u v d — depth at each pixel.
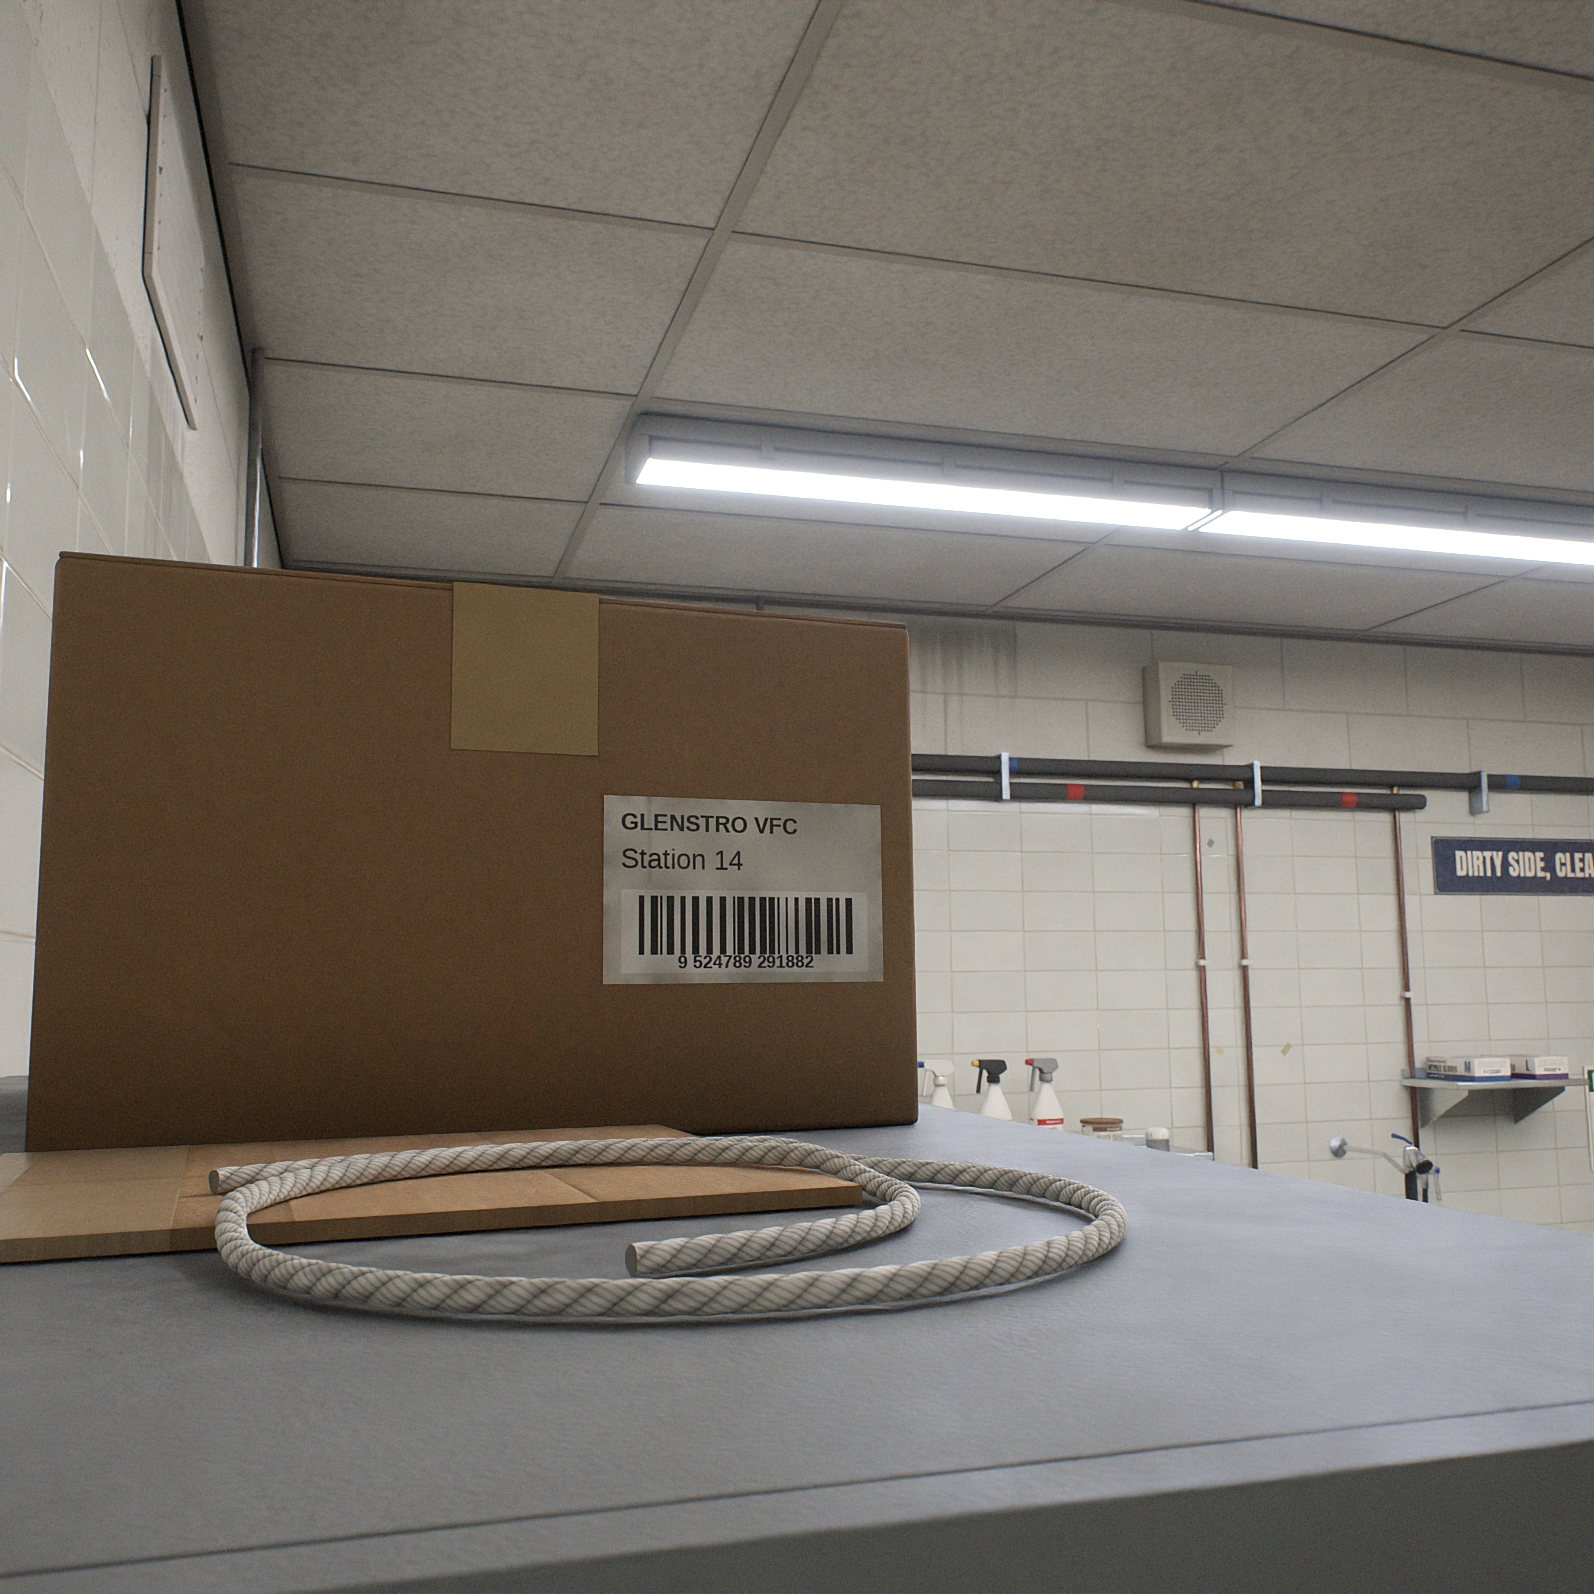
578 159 1.902
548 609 0.493
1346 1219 0.303
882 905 0.524
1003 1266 0.234
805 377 2.591
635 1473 0.149
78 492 1.114
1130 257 2.175
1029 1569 0.138
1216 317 2.376
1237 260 2.188
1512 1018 4.580
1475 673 4.700
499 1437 0.162
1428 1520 0.150
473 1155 0.359
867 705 0.531
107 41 1.184
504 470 3.039
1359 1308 0.220
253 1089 0.442
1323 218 2.069
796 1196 0.323
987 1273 0.232
